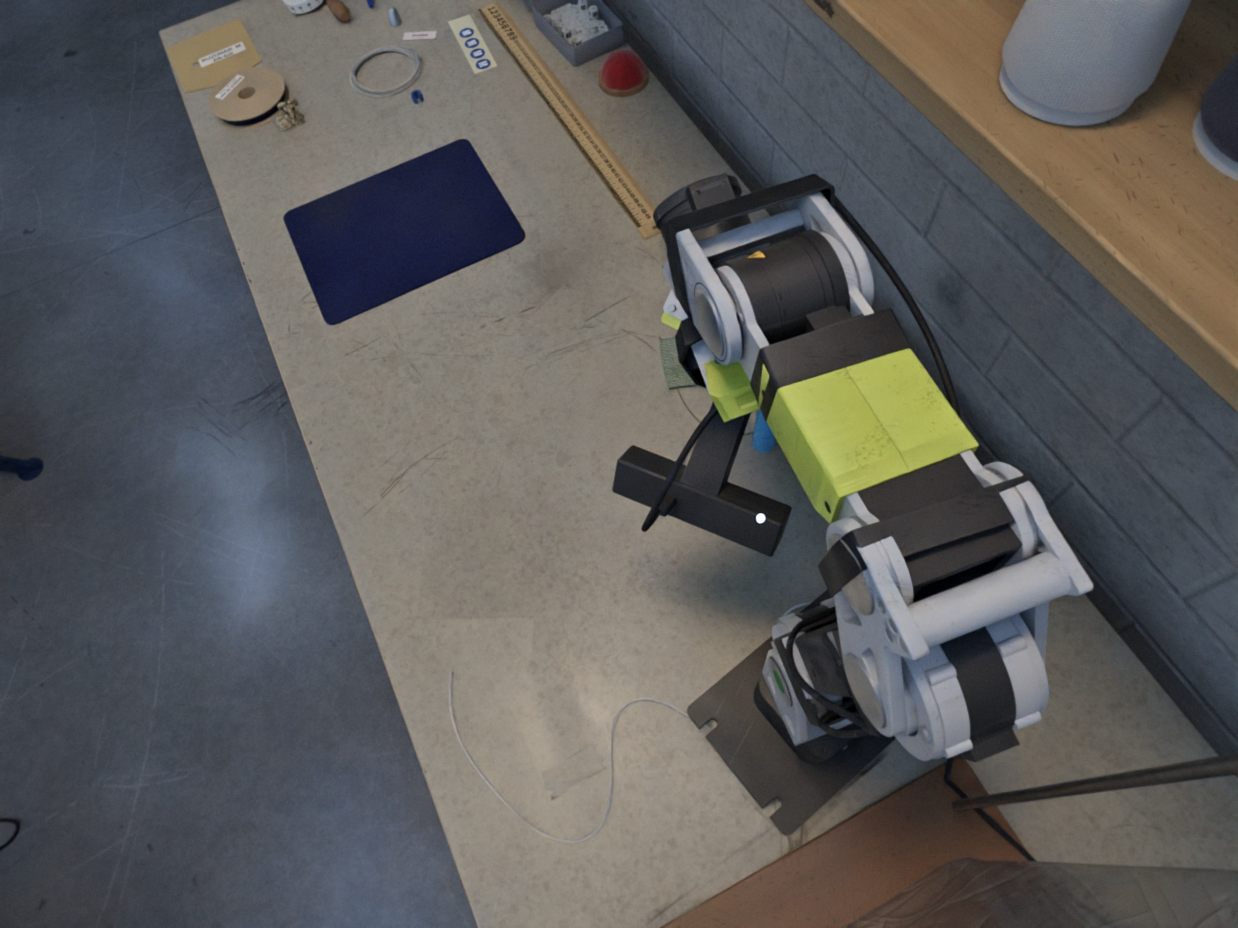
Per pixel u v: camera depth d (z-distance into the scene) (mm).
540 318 888
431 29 1141
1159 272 321
